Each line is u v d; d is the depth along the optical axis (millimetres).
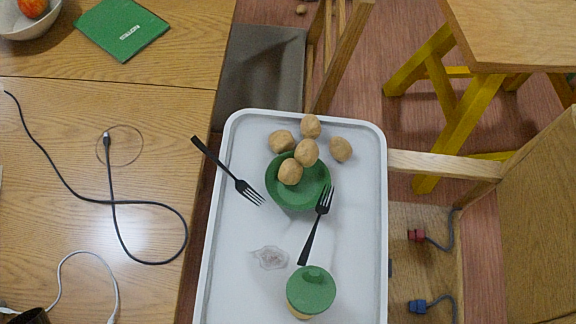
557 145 689
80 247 777
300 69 1359
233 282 754
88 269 760
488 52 1178
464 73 1786
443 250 1012
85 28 1005
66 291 739
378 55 2013
